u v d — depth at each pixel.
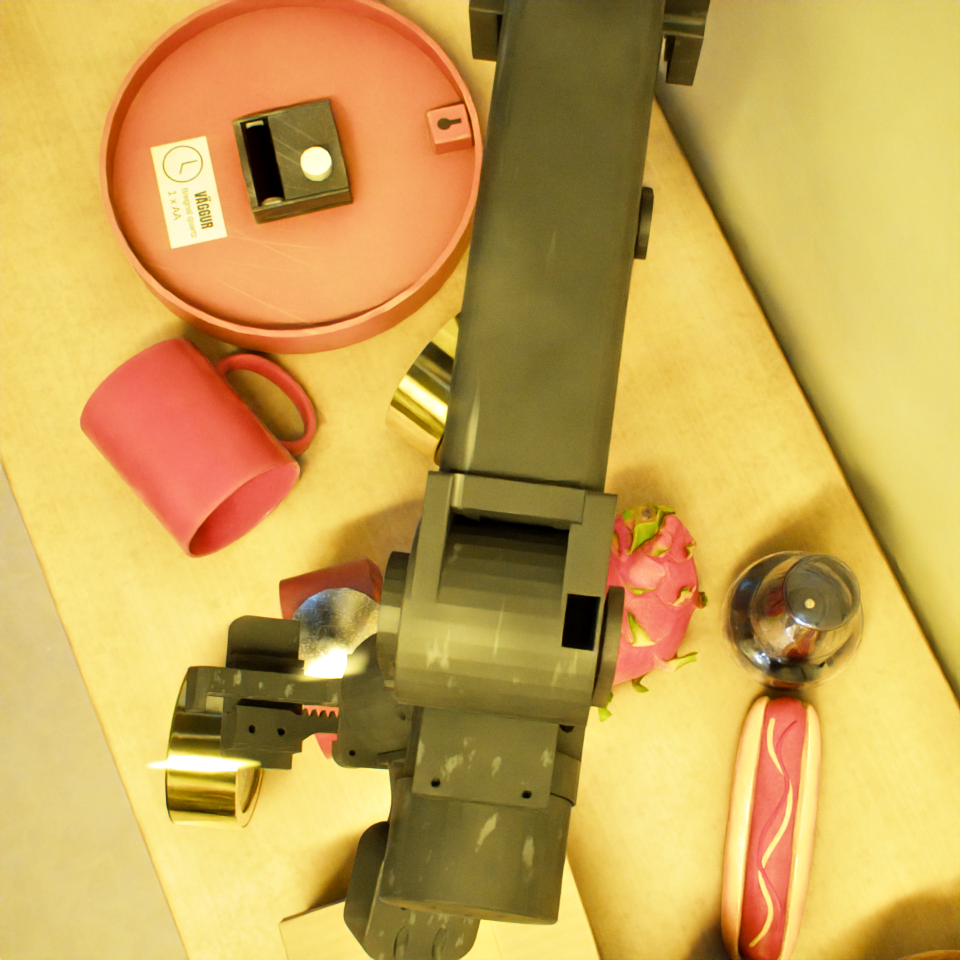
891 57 0.667
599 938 0.864
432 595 0.462
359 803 0.878
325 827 0.875
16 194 0.959
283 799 0.878
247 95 0.959
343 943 0.775
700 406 0.936
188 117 0.954
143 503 0.868
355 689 0.605
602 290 0.483
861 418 0.893
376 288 0.931
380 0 0.994
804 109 0.785
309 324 0.925
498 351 0.480
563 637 0.523
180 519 0.844
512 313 0.481
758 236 0.937
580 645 0.522
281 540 0.912
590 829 0.877
